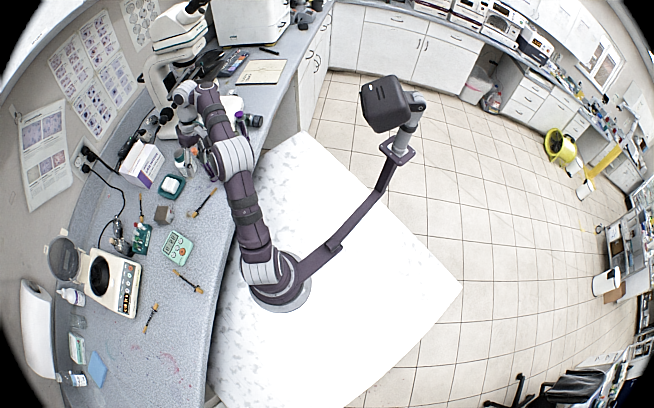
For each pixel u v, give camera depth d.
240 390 0.478
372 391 1.105
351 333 0.582
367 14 1.600
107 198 0.579
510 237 1.601
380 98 0.339
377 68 2.132
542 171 1.990
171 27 0.363
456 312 1.340
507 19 1.253
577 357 0.999
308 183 0.774
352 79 2.283
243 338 0.552
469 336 1.260
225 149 0.295
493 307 1.348
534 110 1.949
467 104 2.304
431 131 2.023
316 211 0.733
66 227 0.405
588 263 1.493
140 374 0.358
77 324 0.356
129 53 0.529
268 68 0.876
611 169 2.019
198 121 0.396
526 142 2.168
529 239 1.601
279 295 0.478
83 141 0.447
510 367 1.113
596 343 0.998
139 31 0.518
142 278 0.488
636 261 0.878
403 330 0.589
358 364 0.542
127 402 0.291
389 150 0.468
